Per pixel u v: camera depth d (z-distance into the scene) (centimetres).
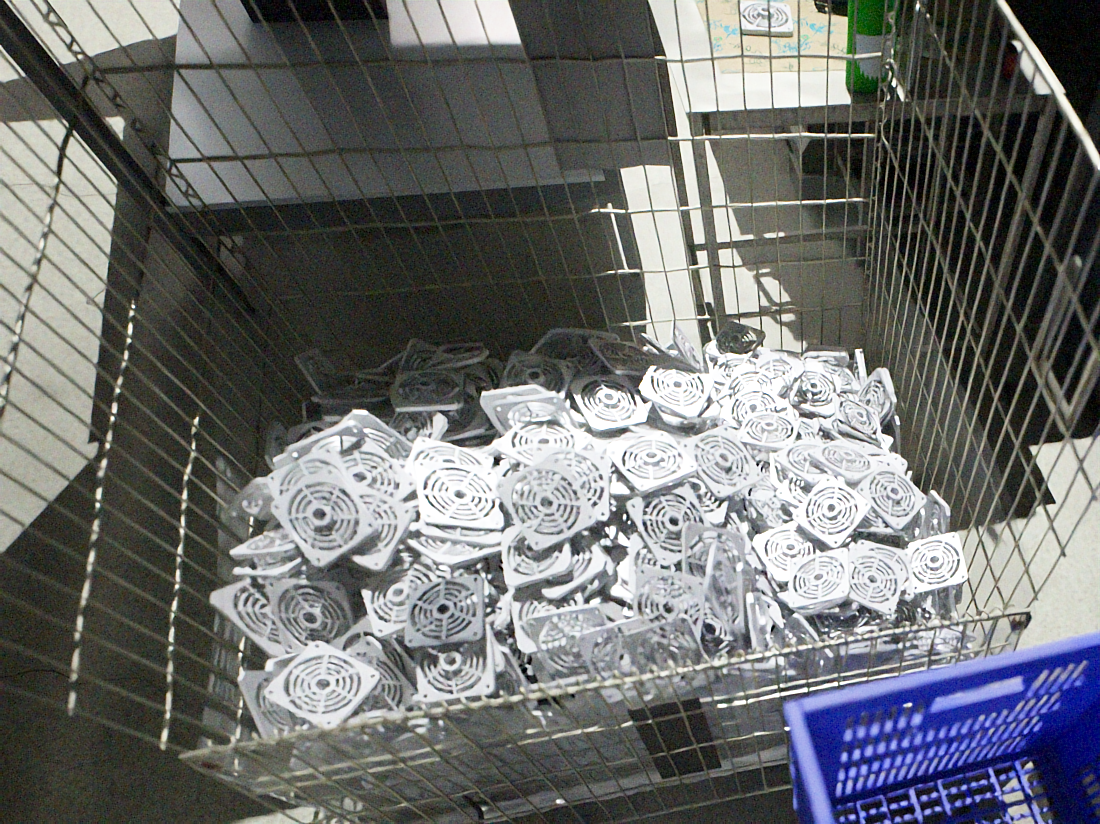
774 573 96.4
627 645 82.7
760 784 128.0
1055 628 147.3
